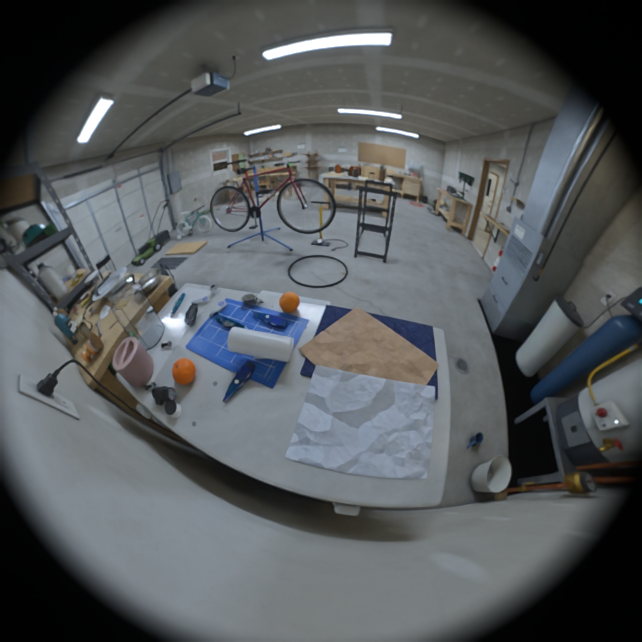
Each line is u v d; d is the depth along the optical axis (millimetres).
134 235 2887
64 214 392
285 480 295
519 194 1379
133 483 126
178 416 361
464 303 1935
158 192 3045
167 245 3304
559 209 546
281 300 563
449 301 1948
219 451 323
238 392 422
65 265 1357
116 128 843
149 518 85
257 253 2609
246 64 720
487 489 559
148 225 3200
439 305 1898
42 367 125
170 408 351
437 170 4685
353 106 2417
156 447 403
